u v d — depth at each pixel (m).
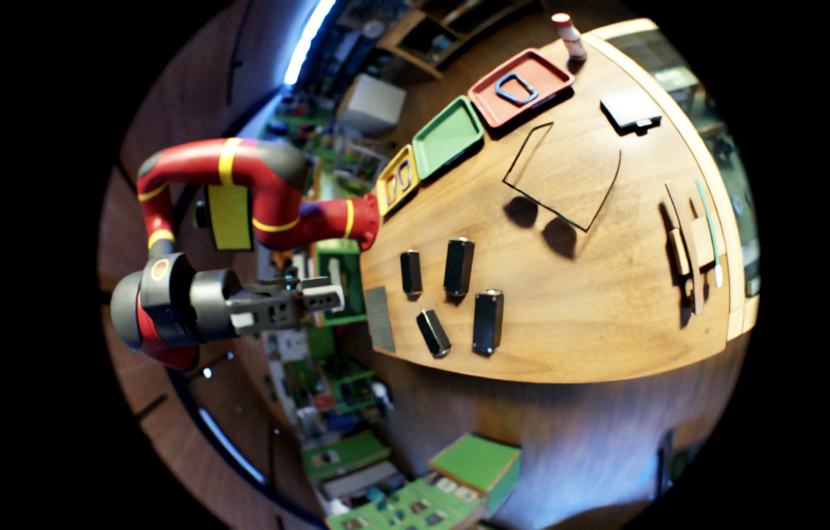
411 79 2.002
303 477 1.713
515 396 1.093
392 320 0.538
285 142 1.952
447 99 1.509
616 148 0.131
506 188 0.270
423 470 2.003
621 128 0.111
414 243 0.450
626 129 0.109
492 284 0.298
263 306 0.105
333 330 4.780
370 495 0.676
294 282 0.198
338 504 0.492
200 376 1.047
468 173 0.324
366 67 2.370
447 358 0.374
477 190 0.312
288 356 4.066
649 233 0.117
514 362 0.261
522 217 0.255
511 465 0.782
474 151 0.310
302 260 2.009
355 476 2.390
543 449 0.812
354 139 1.741
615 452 0.367
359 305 2.231
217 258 2.510
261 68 0.999
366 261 0.666
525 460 0.889
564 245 0.210
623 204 0.141
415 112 1.921
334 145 2.739
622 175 0.134
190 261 1.432
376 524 0.345
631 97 0.074
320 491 1.422
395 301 0.521
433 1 0.555
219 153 0.167
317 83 2.192
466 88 1.312
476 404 1.352
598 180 0.163
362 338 3.203
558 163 0.202
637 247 0.132
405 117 2.088
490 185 0.292
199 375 1.034
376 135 2.752
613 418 0.509
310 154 2.167
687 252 0.065
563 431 0.749
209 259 2.135
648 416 0.308
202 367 1.215
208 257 2.078
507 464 0.787
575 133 0.171
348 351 4.036
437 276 0.394
